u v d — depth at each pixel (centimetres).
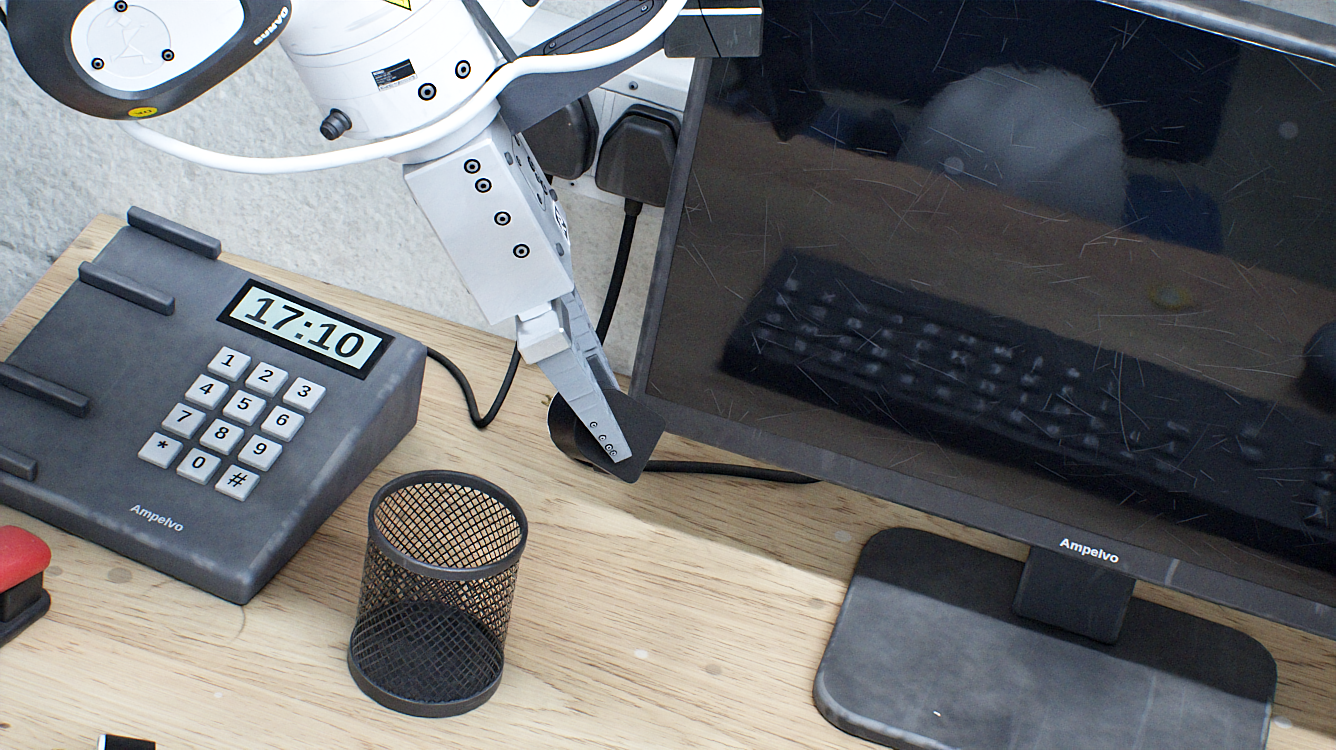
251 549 162.6
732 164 155.2
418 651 161.4
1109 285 152.7
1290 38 143.7
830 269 156.7
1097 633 169.6
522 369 184.3
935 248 154.4
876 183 153.4
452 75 128.2
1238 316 151.7
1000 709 164.0
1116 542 160.5
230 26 123.6
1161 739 164.3
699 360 161.9
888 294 156.5
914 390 159.1
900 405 159.8
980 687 165.2
